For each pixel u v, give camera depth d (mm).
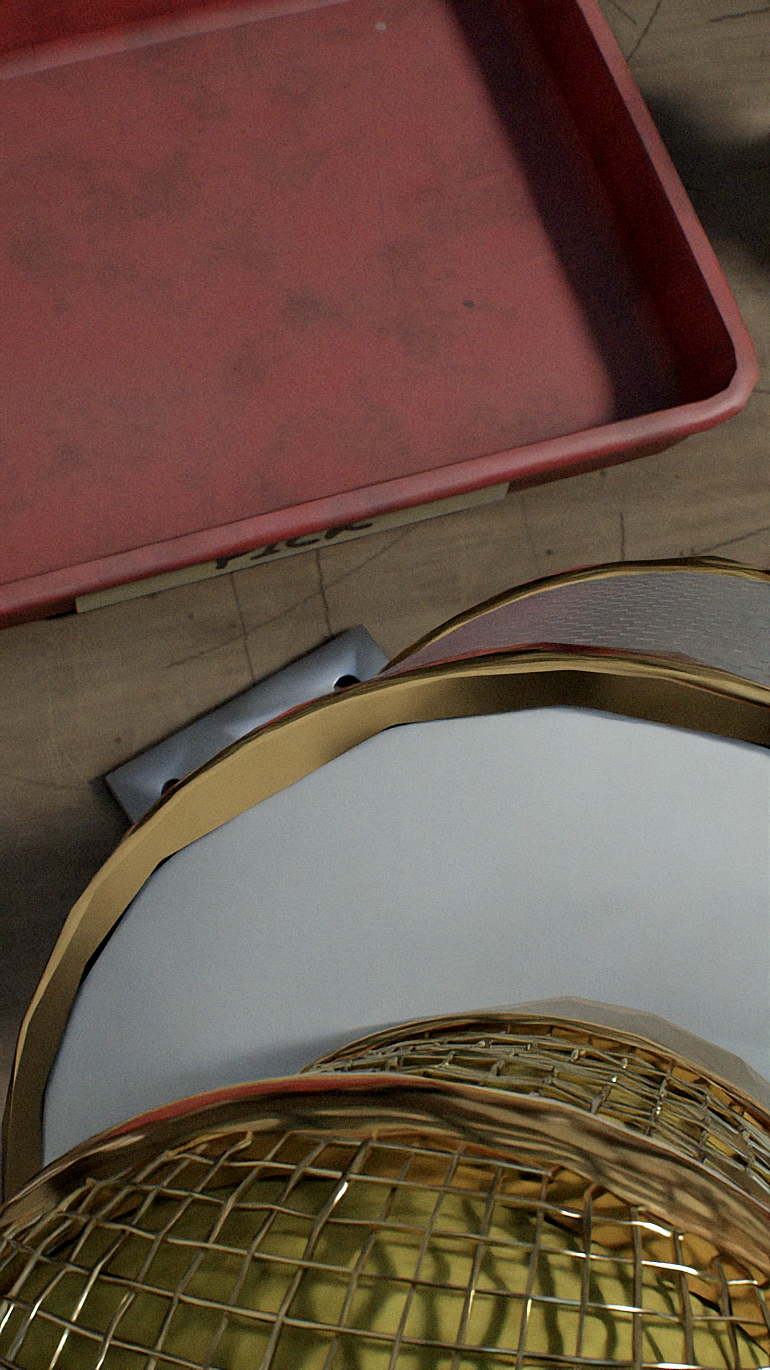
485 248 443
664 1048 113
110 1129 94
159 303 432
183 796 133
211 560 390
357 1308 77
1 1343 83
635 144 427
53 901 392
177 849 134
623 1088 101
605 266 444
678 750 123
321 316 434
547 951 124
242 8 458
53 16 442
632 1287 81
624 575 175
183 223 439
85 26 448
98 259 435
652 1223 83
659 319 436
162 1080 135
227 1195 87
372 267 439
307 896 129
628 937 123
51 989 138
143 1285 79
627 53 469
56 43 449
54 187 440
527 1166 84
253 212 442
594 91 438
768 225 455
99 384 425
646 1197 83
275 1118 87
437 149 451
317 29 460
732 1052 122
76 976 137
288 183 445
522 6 461
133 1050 136
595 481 430
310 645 414
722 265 451
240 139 448
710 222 454
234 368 428
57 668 408
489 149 452
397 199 445
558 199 448
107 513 415
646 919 123
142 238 437
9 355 426
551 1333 77
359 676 408
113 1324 79
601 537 426
